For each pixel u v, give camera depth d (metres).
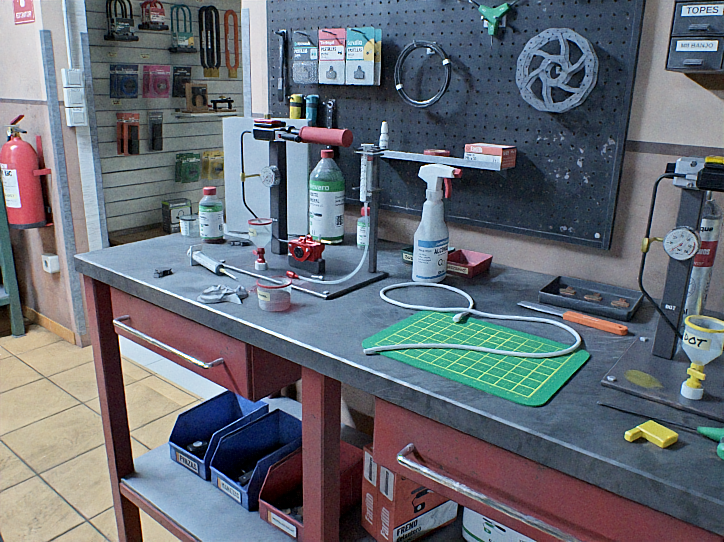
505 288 1.205
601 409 0.756
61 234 2.799
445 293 1.168
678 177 0.790
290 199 1.543
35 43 2.556
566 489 0.702
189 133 4.319
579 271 1.268
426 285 1.207
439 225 1.197
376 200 1.210
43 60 2.538
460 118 1.342
